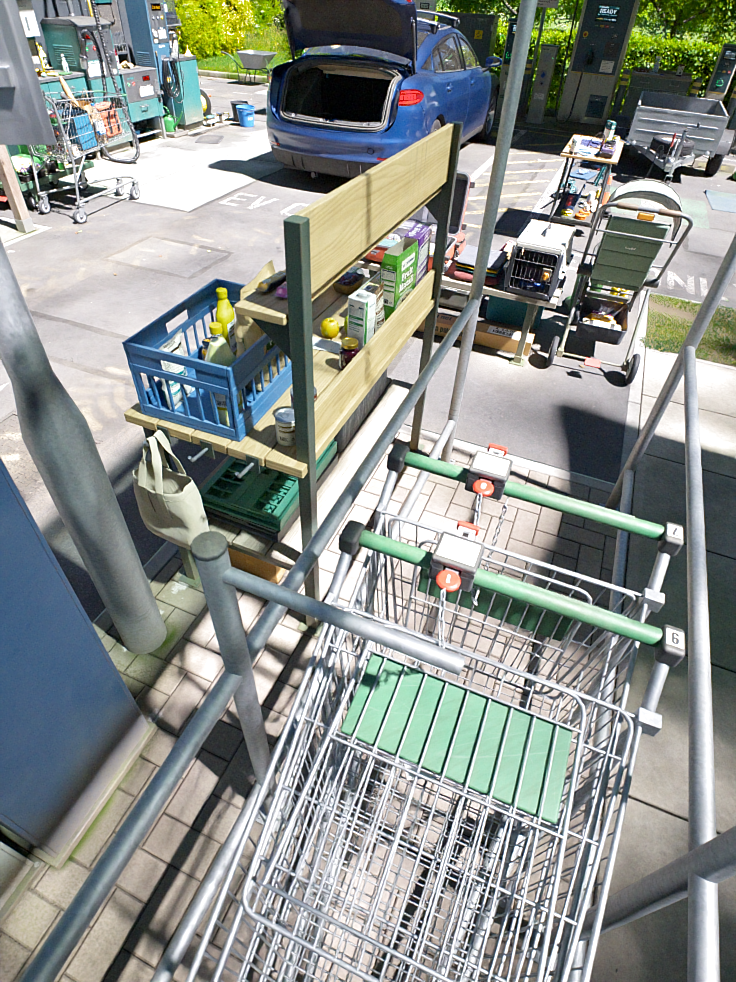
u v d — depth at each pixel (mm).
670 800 1658
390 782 793
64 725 1333
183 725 1774
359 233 1376
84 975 1313
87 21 5998
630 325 3965
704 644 1056
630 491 2244
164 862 1496
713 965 703
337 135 5473
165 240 4793
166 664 1919
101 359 3342
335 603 986
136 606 1771
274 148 5941
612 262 3157
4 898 1382
